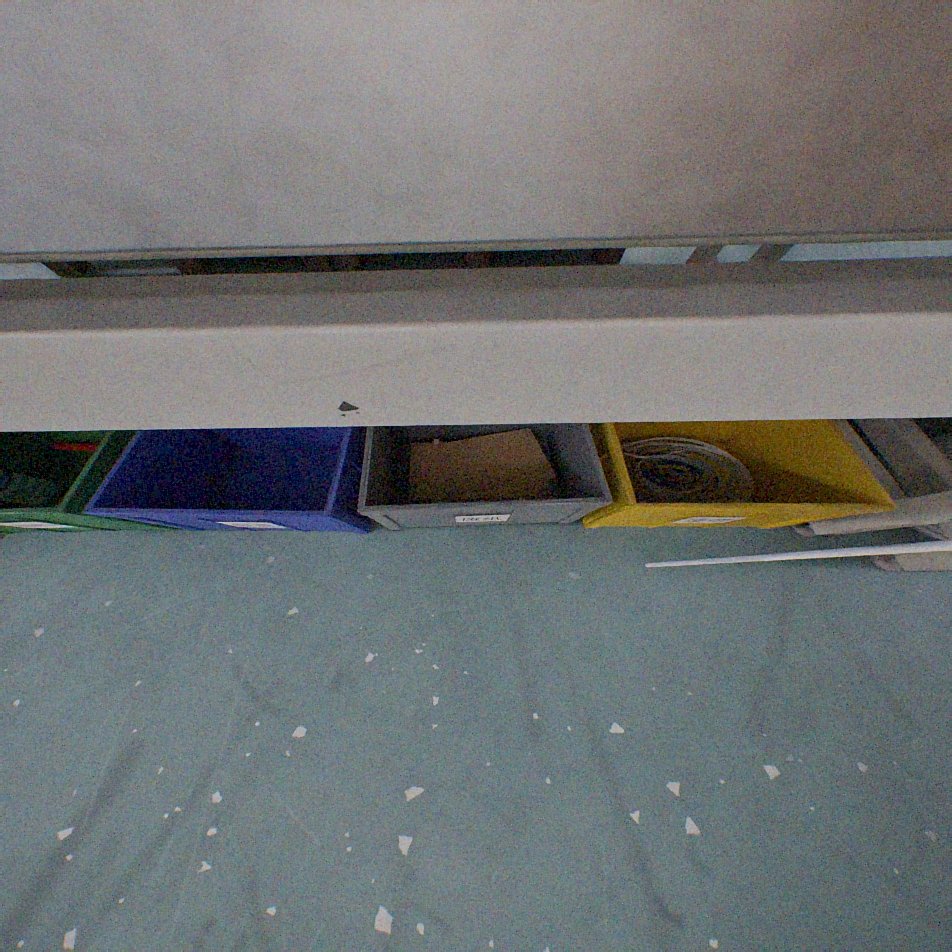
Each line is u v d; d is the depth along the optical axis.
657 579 0.624
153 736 0.518
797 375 0.086
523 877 0.433
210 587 0.634
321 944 0.408
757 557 0.218
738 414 0.106
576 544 0.662
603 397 0.095
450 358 0.078
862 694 0.526
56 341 0.071
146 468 0.580
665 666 0.551
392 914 0.419
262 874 0.439
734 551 0.648
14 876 0.443
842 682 0.534
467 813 0.465
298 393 0.092
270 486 0.741
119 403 0.097
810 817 0.456
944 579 0.613
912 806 0.459
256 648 0.578
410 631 0.587
